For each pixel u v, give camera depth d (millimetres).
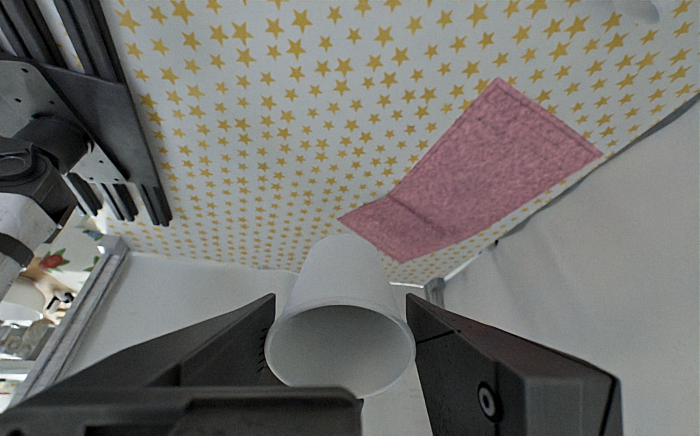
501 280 729
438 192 566
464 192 562
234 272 800
